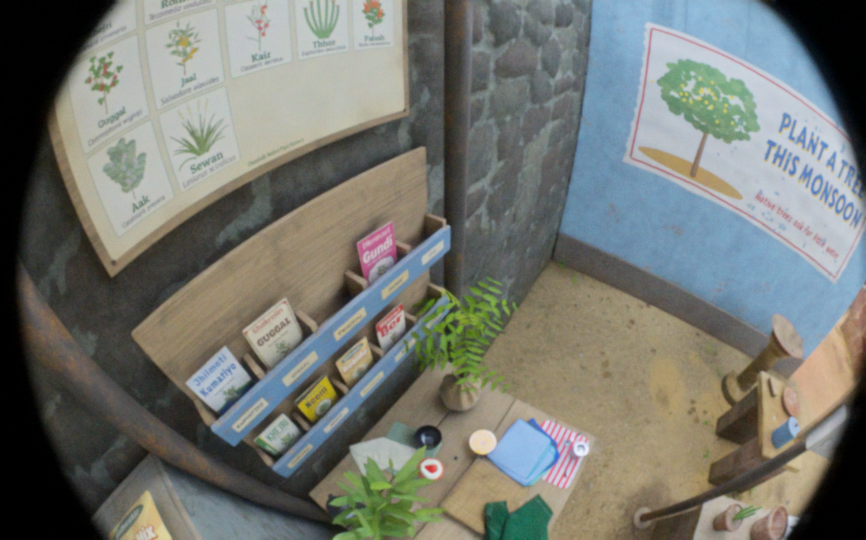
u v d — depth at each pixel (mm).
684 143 1460
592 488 1276
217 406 343
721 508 660
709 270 1770
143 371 276
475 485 733
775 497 756
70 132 96
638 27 1181
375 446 833
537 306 2302
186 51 176
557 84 1239
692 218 1693
